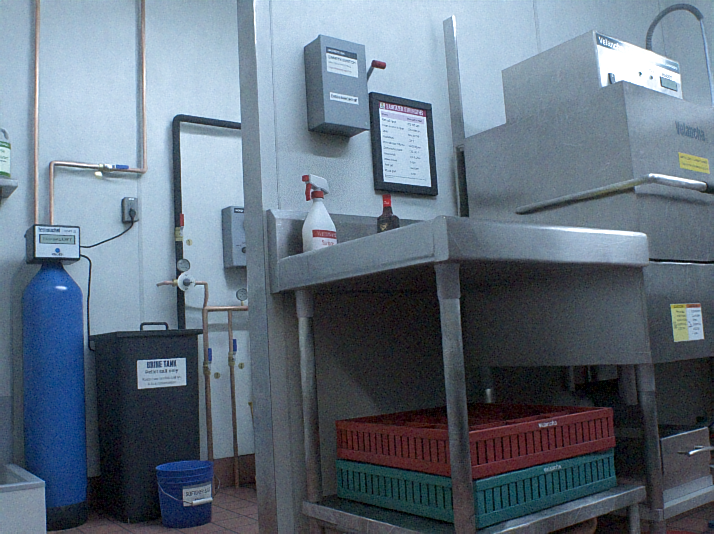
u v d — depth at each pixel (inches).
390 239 59.02
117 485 117.53
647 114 74.50
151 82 143.93
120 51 140.75
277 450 73.79
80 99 134.82
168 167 143.93
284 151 78.91
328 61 79.39
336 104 79.31
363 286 74.97
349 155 84.26
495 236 56.67
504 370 95.36
